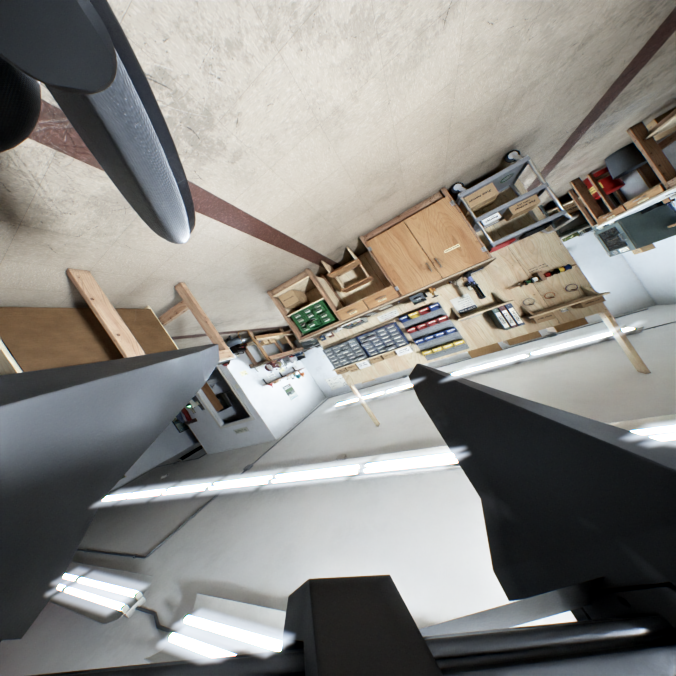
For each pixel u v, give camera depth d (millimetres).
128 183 278
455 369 4538
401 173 1549
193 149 912
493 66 1044
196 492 3257
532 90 1269
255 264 2026
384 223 2189
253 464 3611
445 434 79
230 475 3521
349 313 2474
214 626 1248
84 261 1263
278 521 2032
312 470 2600
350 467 2315
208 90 753
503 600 974
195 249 1518
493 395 64
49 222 981
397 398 4129
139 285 1678
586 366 2680
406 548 1354
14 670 1547
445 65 960
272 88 813
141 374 51
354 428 3498
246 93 799
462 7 790
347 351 2863
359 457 2592
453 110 1201
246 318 3650
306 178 1278
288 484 2573
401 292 2233
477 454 67
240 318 3522
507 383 3029
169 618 1491
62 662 1470
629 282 3880
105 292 1607
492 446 63
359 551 1450
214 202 1203
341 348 2997
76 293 1501
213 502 2856
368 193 1629
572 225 3960
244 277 2195
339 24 716
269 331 5585
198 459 5193
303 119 958
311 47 744
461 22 832
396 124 1153
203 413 5000
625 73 1415
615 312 4029
